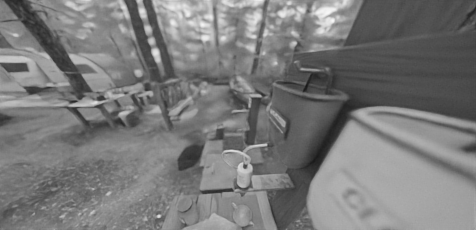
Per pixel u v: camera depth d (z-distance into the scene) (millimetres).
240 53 11043
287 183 445
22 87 4530
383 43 164
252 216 632
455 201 68
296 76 371
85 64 5121
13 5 2495
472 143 101
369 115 147
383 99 164
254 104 1718
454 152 113
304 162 282
